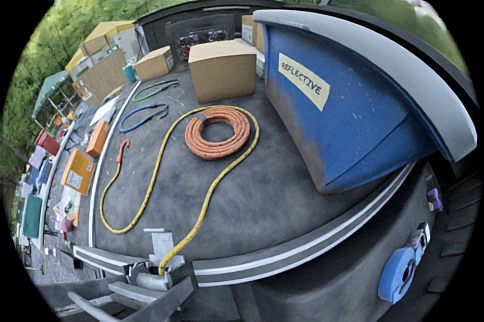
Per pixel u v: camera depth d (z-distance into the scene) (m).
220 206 0.244
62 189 0.947
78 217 0.240
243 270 0.131
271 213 0.236
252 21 0.419
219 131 0.336
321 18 0.068
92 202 0.206
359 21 0.210
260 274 0.127
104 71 1.292
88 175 0.328
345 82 0.108
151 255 0.122
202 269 0.132
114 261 0.109
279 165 0.288
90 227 0.167
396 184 0.175
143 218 0.220
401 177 0.182
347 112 0.124
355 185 0.156
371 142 0.094
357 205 0.217
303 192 0.255
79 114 1.943
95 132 0.406
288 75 0.231
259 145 0.314
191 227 0.221
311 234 0.188
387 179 0.258
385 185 0.202
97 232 0.175
